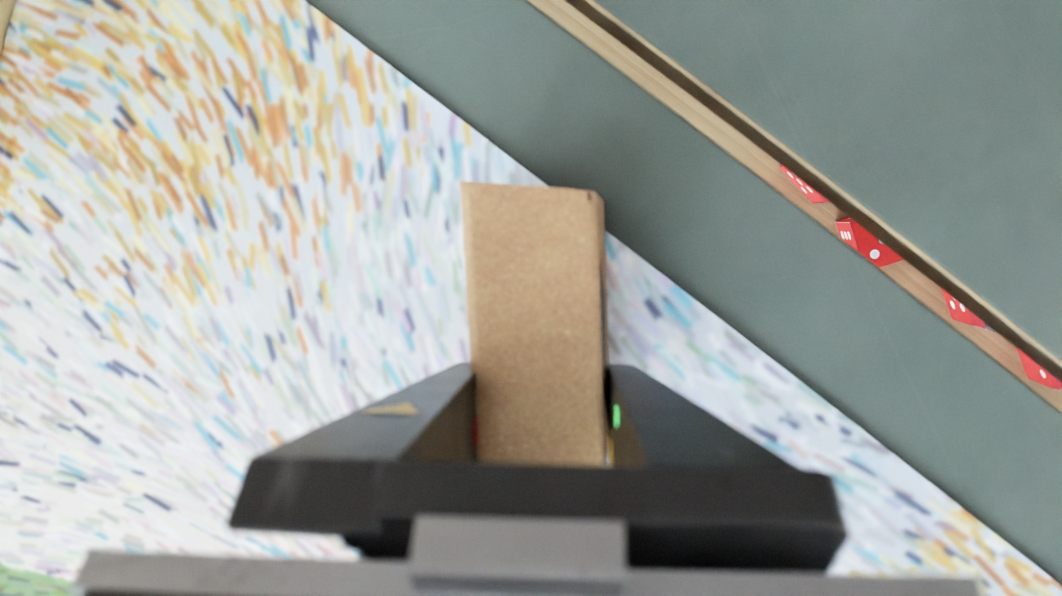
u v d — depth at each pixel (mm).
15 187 254
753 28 214
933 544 225
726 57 216
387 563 81
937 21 207
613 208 227
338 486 88
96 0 240
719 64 217
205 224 245
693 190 222
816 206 748
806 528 77
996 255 213
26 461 268
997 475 221
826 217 748
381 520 81
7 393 265
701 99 236
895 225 216
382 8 229
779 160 237
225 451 255
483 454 168
